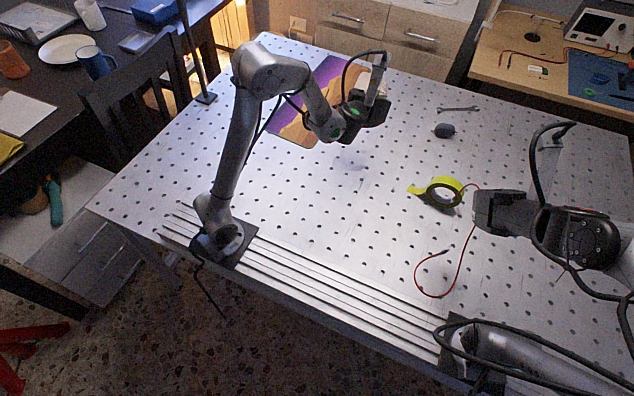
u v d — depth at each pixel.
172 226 0.833
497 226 0.600
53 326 1.364
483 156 1.050
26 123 1.015
